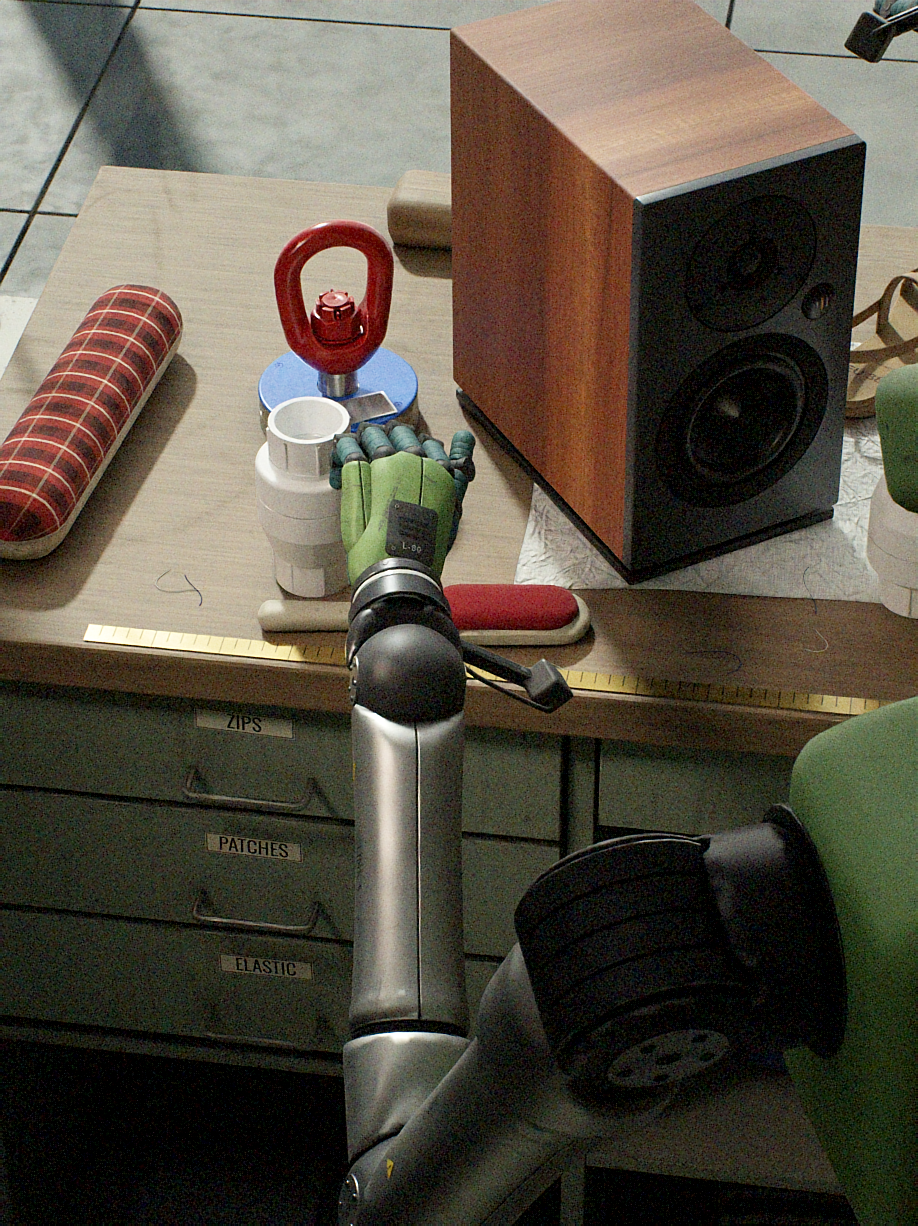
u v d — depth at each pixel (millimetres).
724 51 2367
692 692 2311
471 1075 1709
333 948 2538
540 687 2078
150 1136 3059
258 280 2740
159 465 2535
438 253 2770
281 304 2498
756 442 2396
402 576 2064
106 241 2791
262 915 2529
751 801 2375
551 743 2373
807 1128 2662
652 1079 1610
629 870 1584
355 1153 1902
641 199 2209
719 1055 1605
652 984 1554
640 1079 1606
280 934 2547
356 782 2002
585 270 2312
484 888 2472
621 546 2395
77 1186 3012
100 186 2862
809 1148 2645
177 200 2842
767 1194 2928
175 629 2376
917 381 1498
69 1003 2625
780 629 2368
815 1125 1690
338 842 2468
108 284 2738
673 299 2264
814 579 2412
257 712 2401
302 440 2321
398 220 2756
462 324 2539
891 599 2375
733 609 2386
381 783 1982
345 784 2431
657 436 2331
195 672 2358
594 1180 2769
